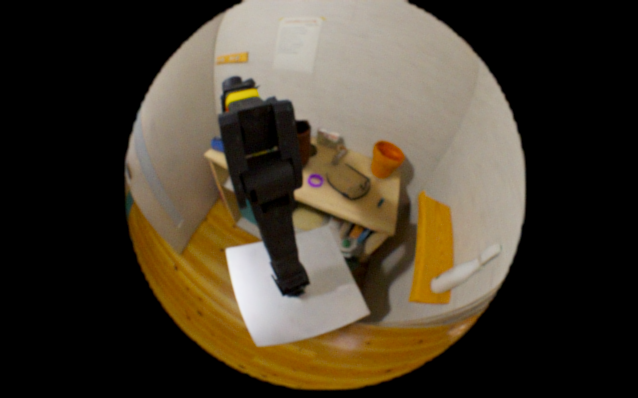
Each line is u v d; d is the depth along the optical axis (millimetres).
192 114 766
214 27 415
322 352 743
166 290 649
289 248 280
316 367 631
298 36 530
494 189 285
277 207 219
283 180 201
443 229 452
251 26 496
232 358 492
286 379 469
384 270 923
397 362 626
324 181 704
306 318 384
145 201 531
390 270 841
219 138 689
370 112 706
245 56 634
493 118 289
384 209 663
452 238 434
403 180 883
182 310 617
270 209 215
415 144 722
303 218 985
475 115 421
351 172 765
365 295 1000
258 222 221
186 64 469
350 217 616
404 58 477
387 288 757
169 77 394
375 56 519
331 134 801
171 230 831
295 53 599
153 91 309
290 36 535
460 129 553
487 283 176
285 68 666
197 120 836
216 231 1193
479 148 395
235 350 582
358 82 628
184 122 726
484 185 342
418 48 415
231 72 735
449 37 272
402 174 860
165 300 550
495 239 225
